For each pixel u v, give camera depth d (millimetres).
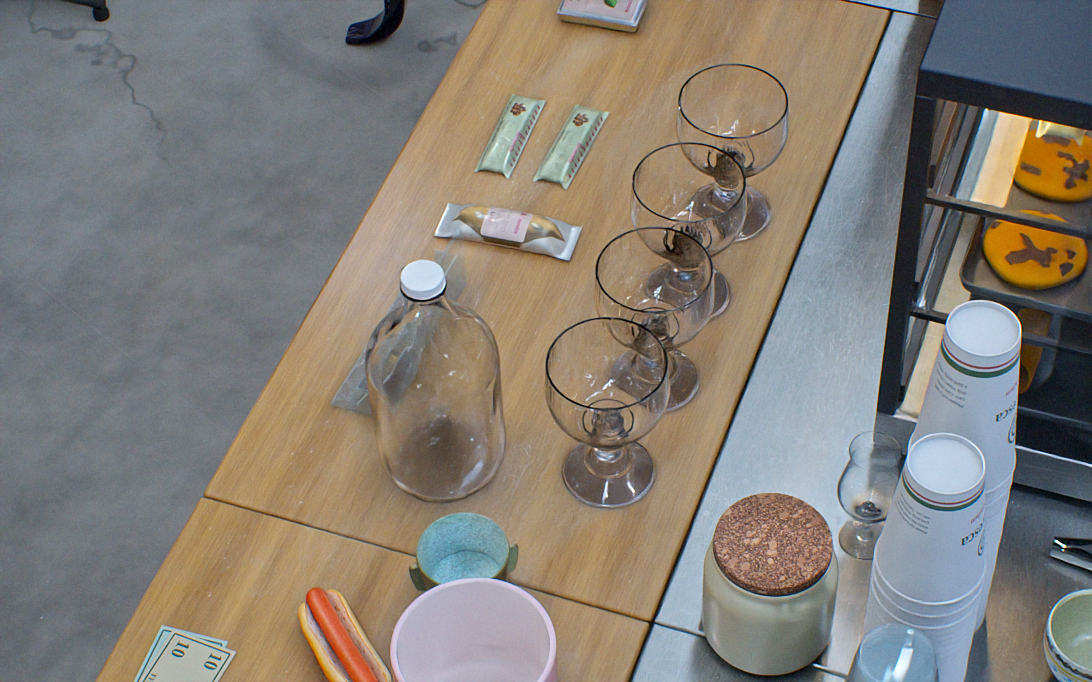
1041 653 1952
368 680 1910
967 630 1776
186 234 3506
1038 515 2052
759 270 2271
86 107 3713
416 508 2080
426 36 3807
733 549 1877
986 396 1713
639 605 1999
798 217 2320
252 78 3748
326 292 2269
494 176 2375
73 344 3357
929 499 1645
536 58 2500
